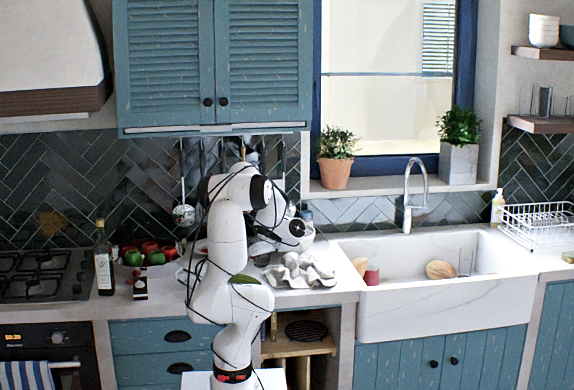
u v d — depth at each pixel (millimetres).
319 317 2706
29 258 2583
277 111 2376
